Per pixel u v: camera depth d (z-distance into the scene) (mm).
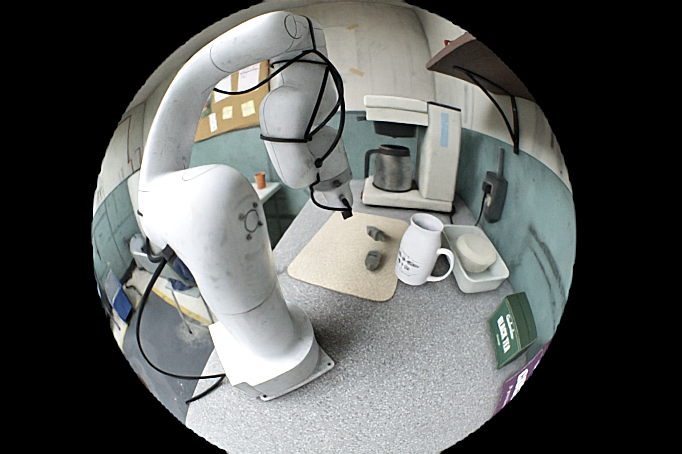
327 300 371
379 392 213
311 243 516
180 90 119
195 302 1391
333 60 925
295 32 106
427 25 465
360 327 317
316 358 250
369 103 486
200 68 111
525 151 253
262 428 151
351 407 196
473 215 620
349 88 1036
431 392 194
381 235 496
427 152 533
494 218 434
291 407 194
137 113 997
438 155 522
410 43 716
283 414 182
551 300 142
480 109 442
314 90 217
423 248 337
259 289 150
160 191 113
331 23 708
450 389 187
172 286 905
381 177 650
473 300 328
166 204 104
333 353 278
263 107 214
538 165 208
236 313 145
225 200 109
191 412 123
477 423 82
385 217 610
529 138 214
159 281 1541
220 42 86
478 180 576
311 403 203
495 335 232
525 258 289
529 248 275
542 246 219
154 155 128
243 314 148
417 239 341
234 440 107
